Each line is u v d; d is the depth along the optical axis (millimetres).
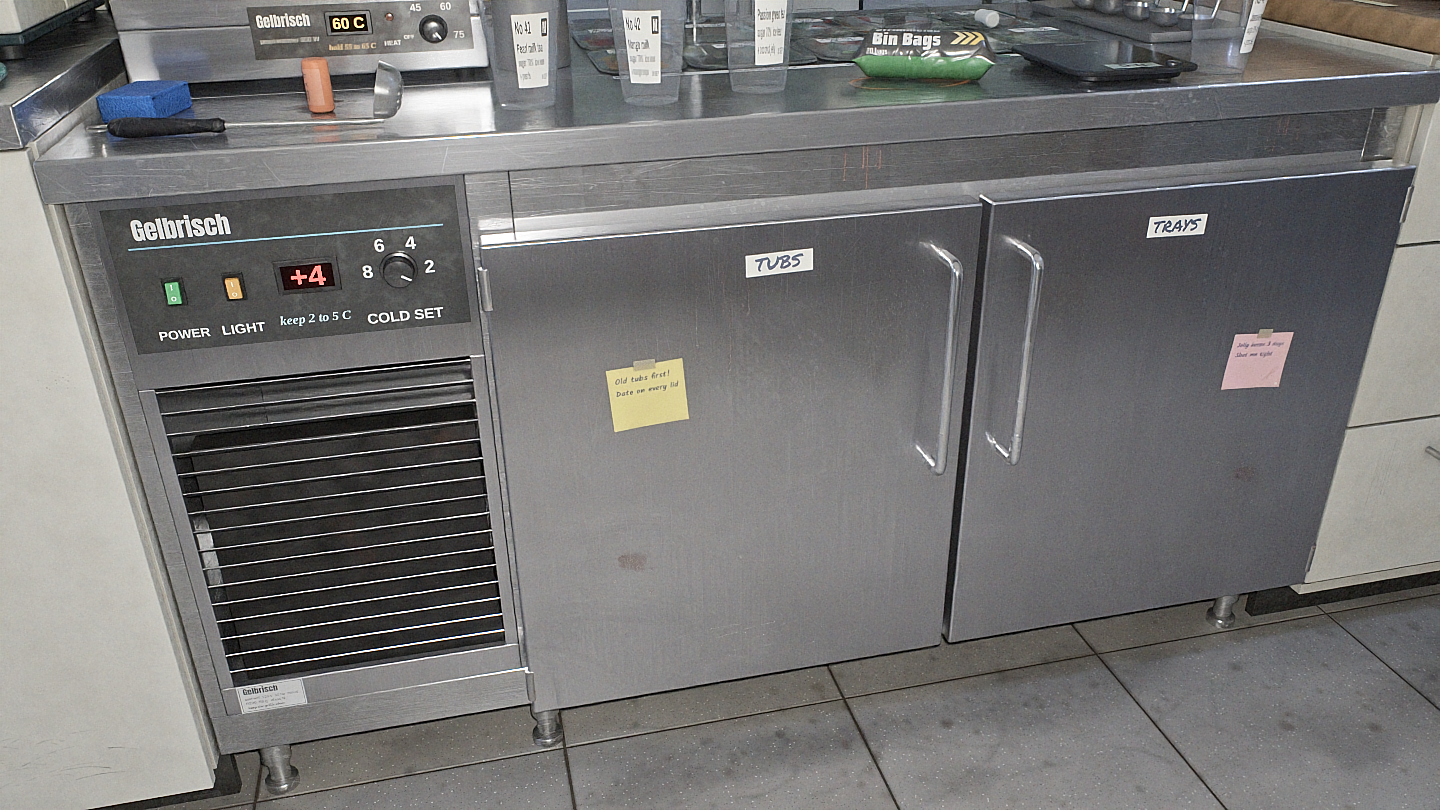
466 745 1539
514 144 1092
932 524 1424
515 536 1290
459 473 1341
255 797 1462
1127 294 1338
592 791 1461
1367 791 1444
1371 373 1494
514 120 1125
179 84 1176
